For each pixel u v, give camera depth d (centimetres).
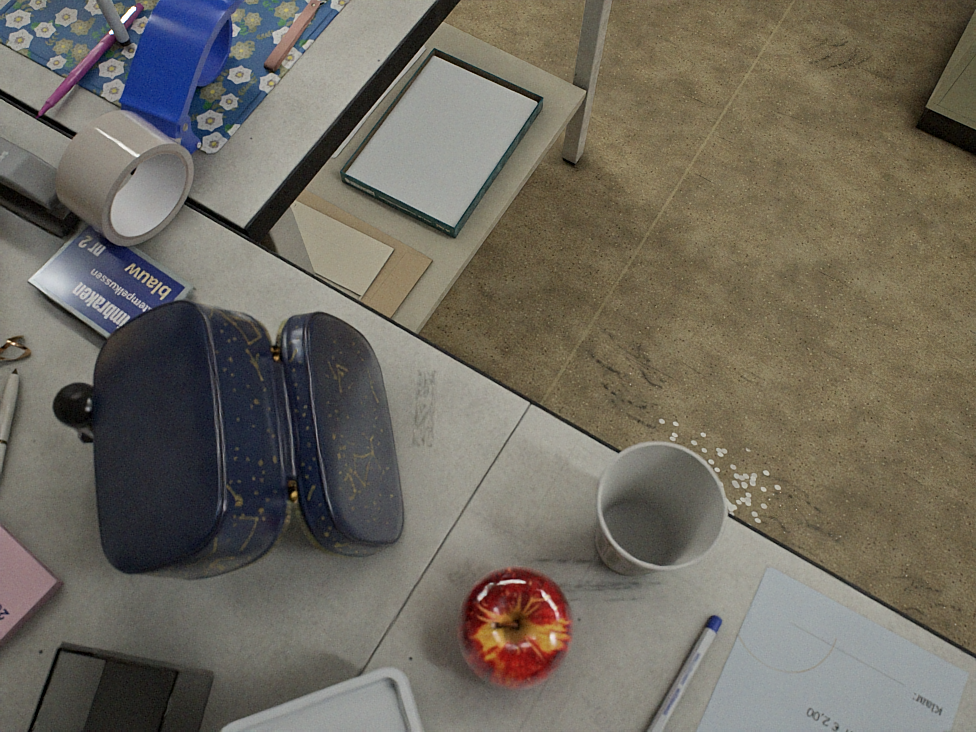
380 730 50.8
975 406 159.8
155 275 68.2
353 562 61.1
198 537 47.7
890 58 191.8
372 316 68.6
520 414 65.5
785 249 172.5
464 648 53.9
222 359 50.6
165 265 70.3
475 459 64.1
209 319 51.1
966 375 162.2
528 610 53.9
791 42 193.3
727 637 59.3
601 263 171.0
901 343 164.7
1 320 68.2
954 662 58.8
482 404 65.8
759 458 155.6
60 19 80.1
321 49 79.1
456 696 57.7
